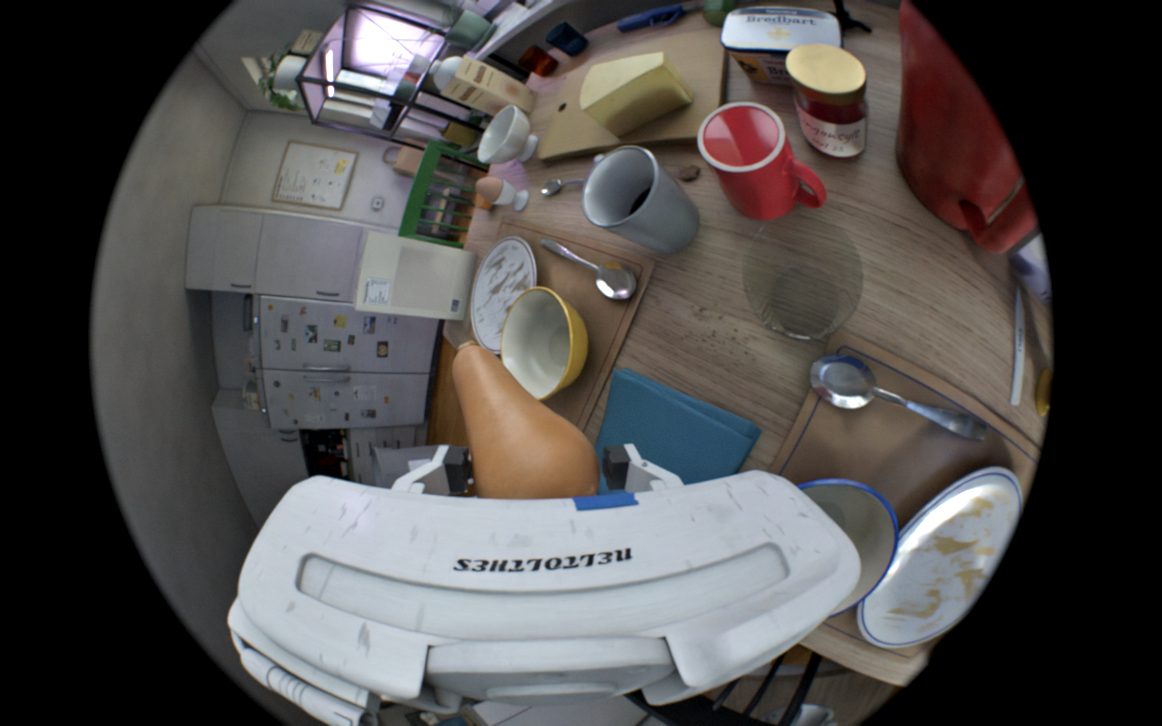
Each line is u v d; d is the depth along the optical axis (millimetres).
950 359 95
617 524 81
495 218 564
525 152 487
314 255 1581
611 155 236
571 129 395
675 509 86
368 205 2141
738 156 168
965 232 71
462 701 2715
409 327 2302
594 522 82
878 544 97
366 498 78
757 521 75
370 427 2383
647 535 76
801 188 180
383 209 2256
